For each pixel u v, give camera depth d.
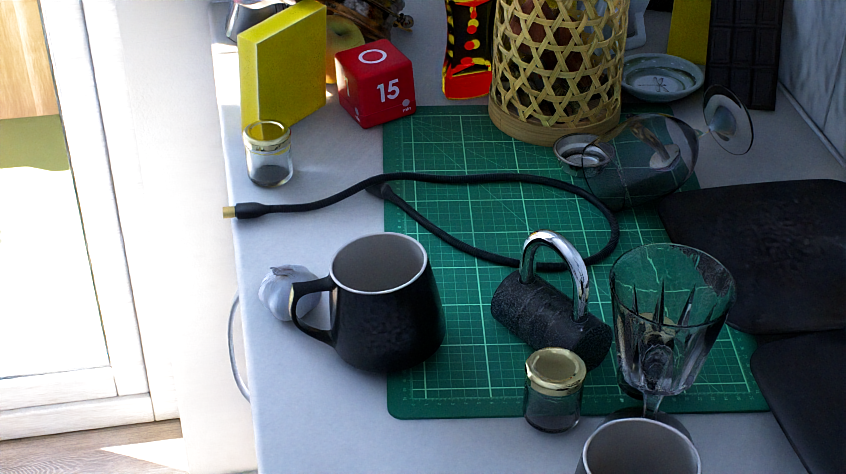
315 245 1.121
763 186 1.169
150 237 1.968
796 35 1.303
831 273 1.074
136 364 2.133
